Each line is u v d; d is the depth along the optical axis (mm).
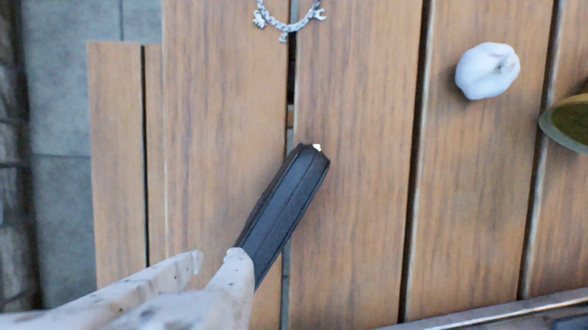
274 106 223
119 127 513
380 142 228
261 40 217
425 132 228
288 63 232
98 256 538
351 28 218
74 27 903
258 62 219
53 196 959
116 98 507
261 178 229
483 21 220
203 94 220
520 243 240
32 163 946
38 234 972
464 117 227
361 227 235
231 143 225
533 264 243
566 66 225
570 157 233
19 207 902
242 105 222
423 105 227
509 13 219
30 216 948
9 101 853
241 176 228
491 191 235
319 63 220
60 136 939
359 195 232
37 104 926
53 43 907
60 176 953
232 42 217
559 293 243
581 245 242
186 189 228
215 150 225
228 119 223
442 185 233
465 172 232
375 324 245
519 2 219
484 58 187
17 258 904
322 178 134
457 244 239
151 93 508
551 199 237
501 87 192
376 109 225
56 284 993
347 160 229
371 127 226
